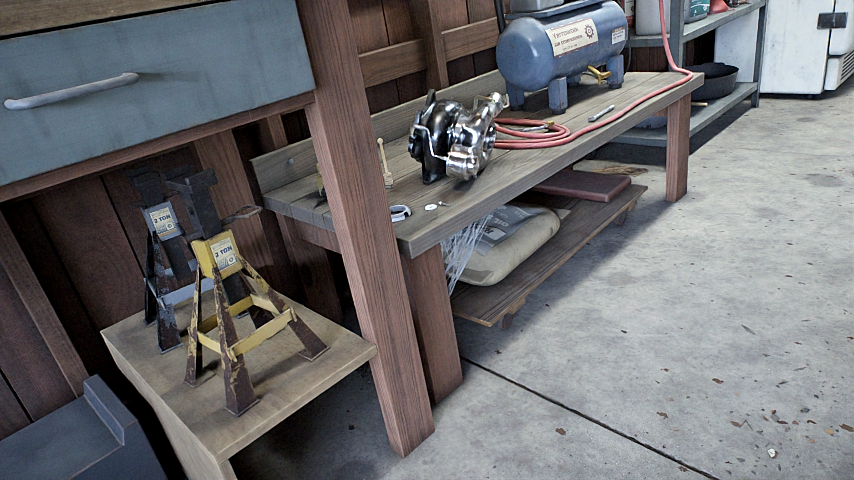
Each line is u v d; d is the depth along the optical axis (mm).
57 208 1175
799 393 1087
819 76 2608
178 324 1152
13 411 1198
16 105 515
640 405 1125
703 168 2153
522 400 1190
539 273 1469
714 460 983
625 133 2305
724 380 1149
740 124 2537
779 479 930
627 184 1858
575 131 1439
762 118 2563
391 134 1628
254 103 713
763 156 2165
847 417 1019
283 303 935
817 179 1911
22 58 539
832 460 946
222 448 808
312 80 764
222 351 872
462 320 1493
